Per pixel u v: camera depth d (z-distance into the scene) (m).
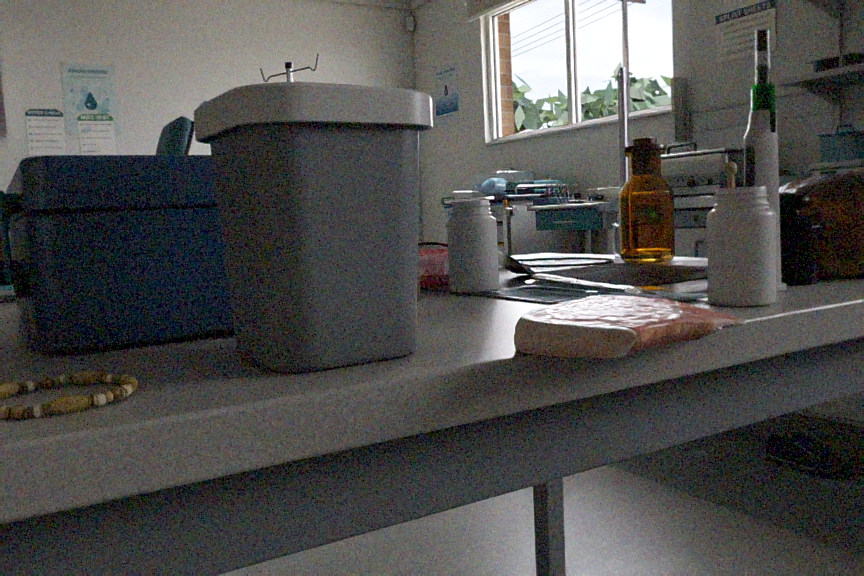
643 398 0.500
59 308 0.460
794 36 3.078
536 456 0.455
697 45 3.490
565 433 0.466
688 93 3.559
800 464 2.421
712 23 3.410
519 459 0.449
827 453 2.406
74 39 4.513
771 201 0.623
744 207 0.540
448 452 0.422
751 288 0.540
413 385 0.364
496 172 4.929
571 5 4.265
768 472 2.432
